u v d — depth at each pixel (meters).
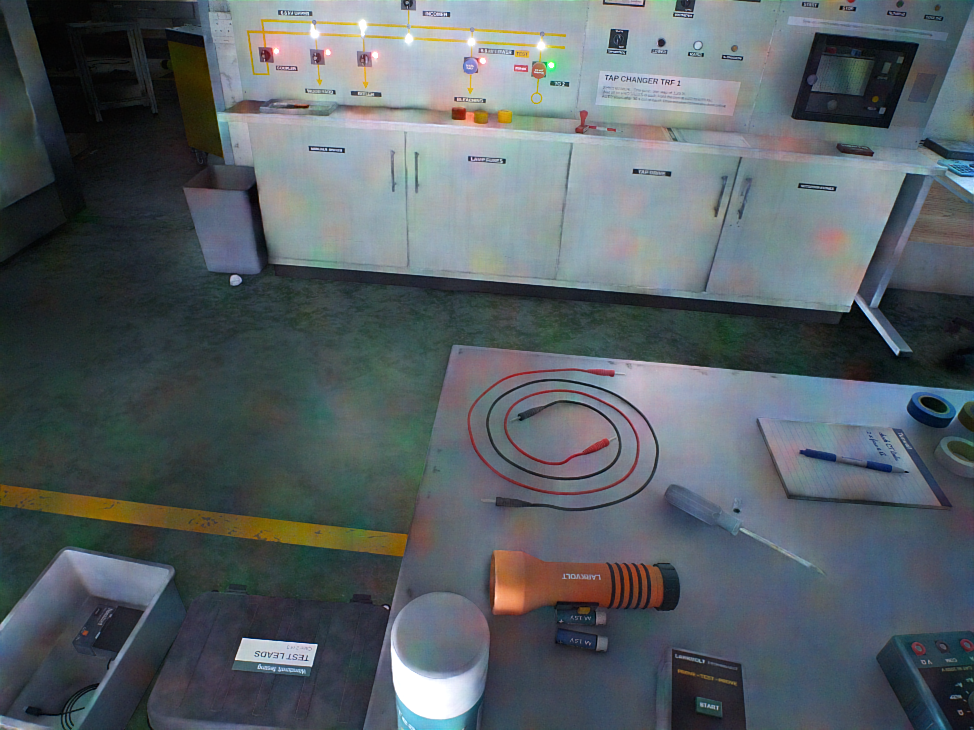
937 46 2.094
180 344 2.465
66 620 1.475
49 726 1.288
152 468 1.922
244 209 2.735
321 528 1.766
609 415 0.893
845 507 0.765
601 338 2.616
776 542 0.719
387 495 1.877
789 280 2.664
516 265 2.756
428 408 2.210
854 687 0.578
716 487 0.787
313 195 2.660
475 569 0.676
